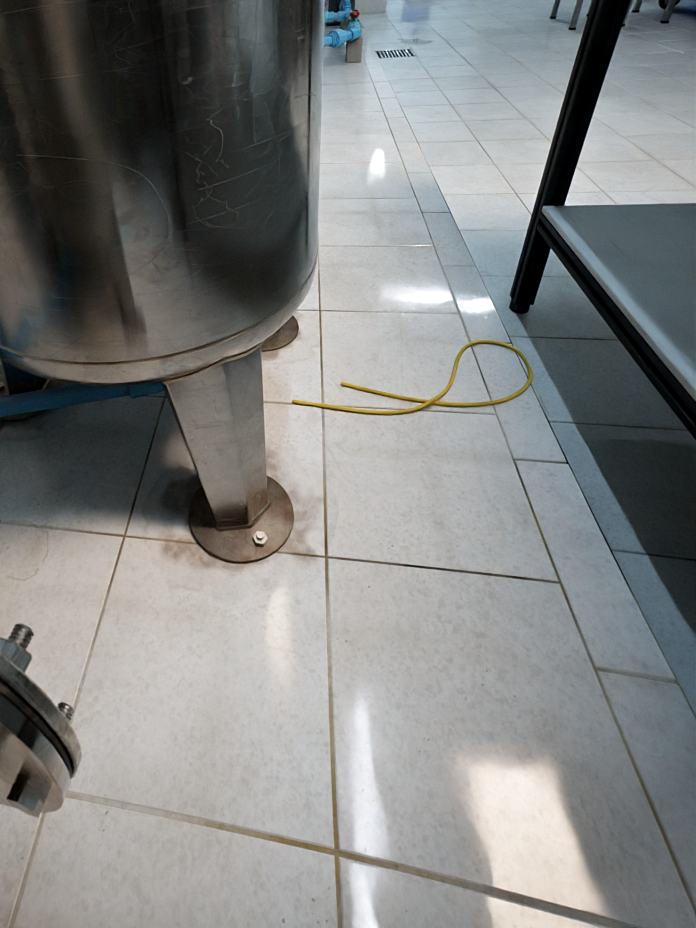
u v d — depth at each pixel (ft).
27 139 1.160
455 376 2.402
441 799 1.298
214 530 1.891
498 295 3.658
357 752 1.376
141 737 1.441
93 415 2.414
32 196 1.237
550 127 6.063
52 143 1.160
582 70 2.675
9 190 1.241
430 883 1.198
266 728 1.431
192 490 2.049
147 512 1.990
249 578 1.756
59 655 1.621
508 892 1.183
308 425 2.255
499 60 8.603
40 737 0.580
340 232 3.547
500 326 2.646
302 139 1.443
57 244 1.300
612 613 1.583
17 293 1.424
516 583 1.669
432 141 6.043
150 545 1.882
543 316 3.438
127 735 1.447
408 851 1.236
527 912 1.161
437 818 1.273
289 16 1.228
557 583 1.662
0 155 1.194
